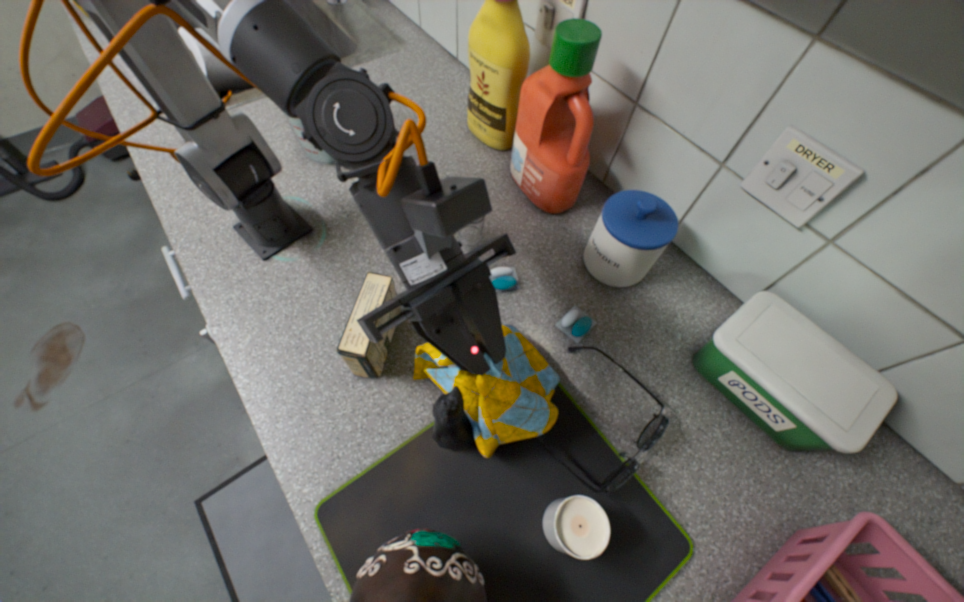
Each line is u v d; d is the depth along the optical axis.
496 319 0.344
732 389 0.491
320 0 0.962
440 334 0.318
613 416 0.499
